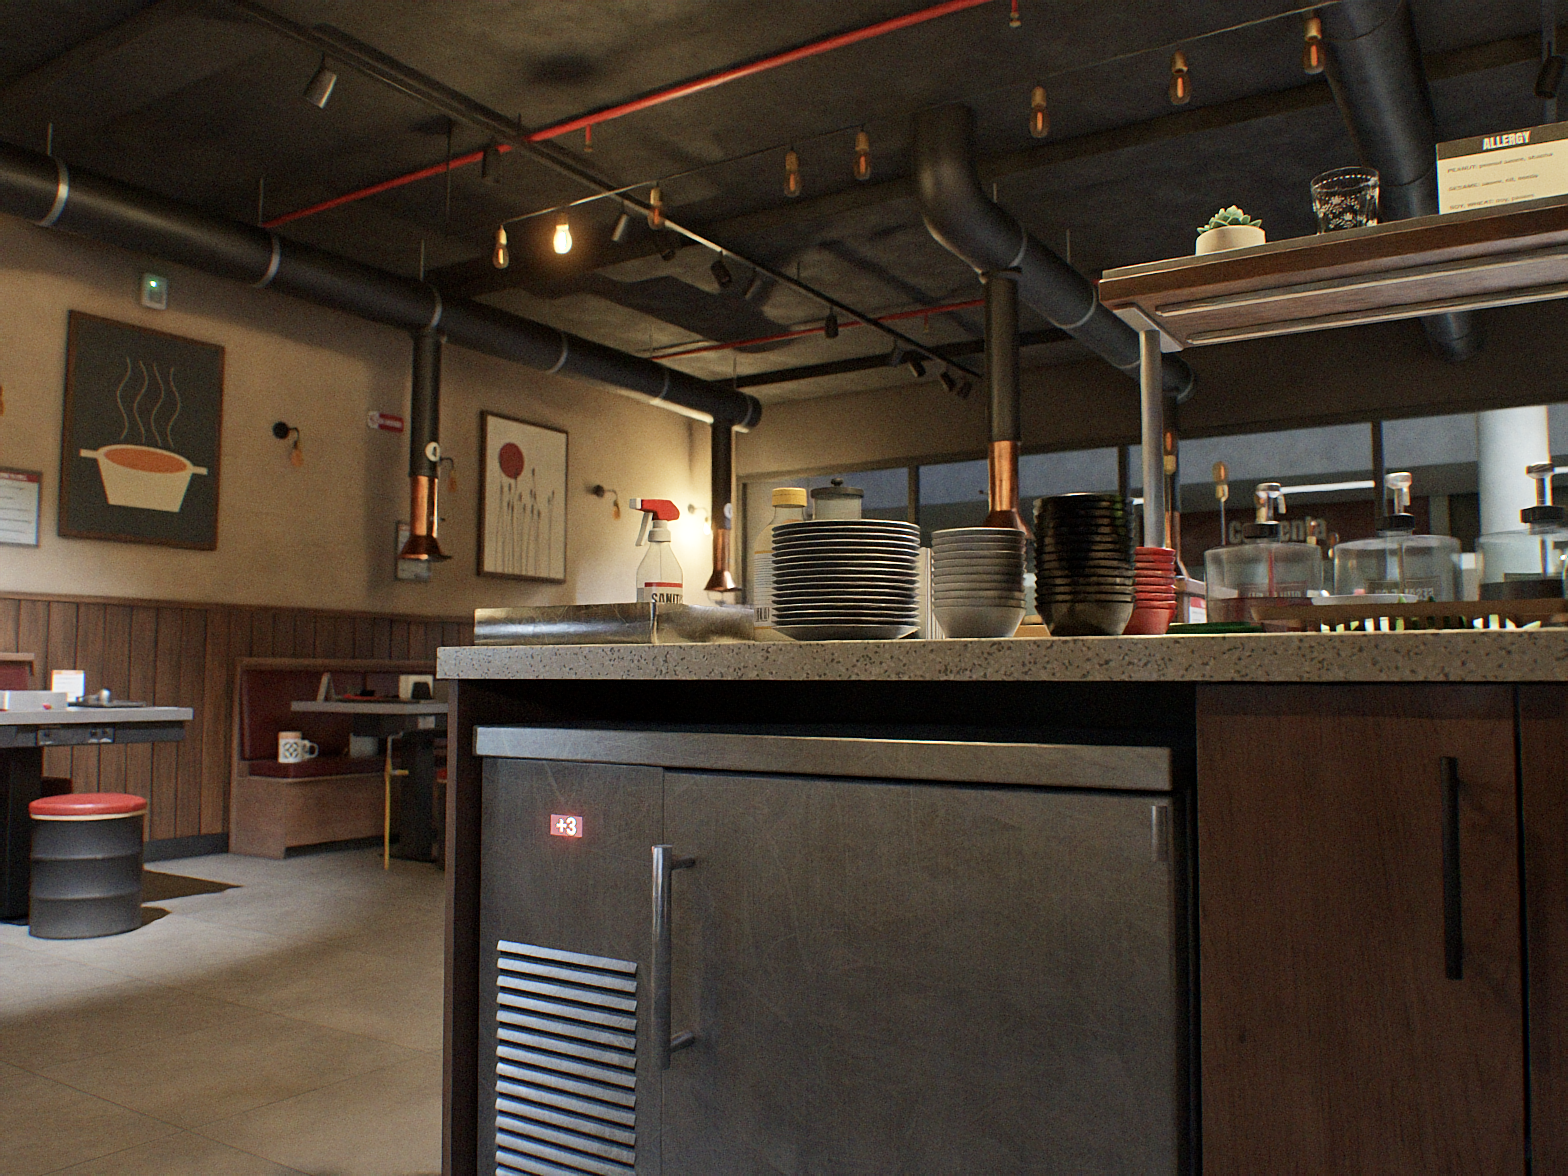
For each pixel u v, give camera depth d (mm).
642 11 3944
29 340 5261
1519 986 935
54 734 4076
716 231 5795
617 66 4306
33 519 5246
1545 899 930
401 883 5114
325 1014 3115
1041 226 5841
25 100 4320
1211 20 3974
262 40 3933
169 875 5254
